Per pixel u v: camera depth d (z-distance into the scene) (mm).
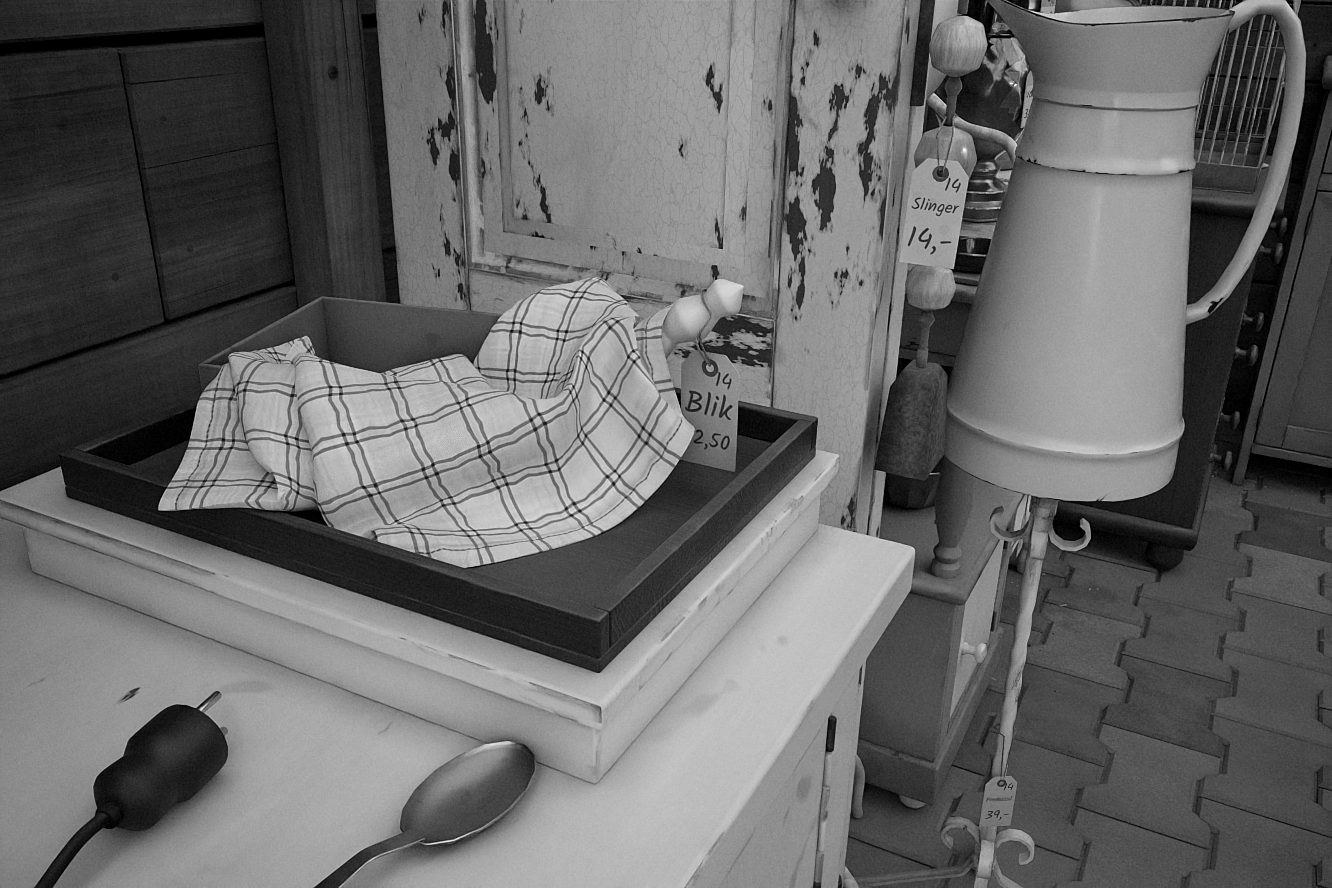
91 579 617
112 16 741
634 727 516
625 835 467
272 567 556
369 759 506
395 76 884
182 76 798
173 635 590
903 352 1273
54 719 528
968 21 688
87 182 749
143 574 593
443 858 454
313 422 560
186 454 580
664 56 780
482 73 858
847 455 819
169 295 826
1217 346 1895
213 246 851
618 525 587
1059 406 943
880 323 785
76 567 620
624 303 687
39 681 553
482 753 499
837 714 692
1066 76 887
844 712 706
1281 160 929
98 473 597
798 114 747
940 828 1484
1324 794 1555
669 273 845
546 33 815
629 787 493
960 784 1555
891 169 734
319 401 564
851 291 773
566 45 811
